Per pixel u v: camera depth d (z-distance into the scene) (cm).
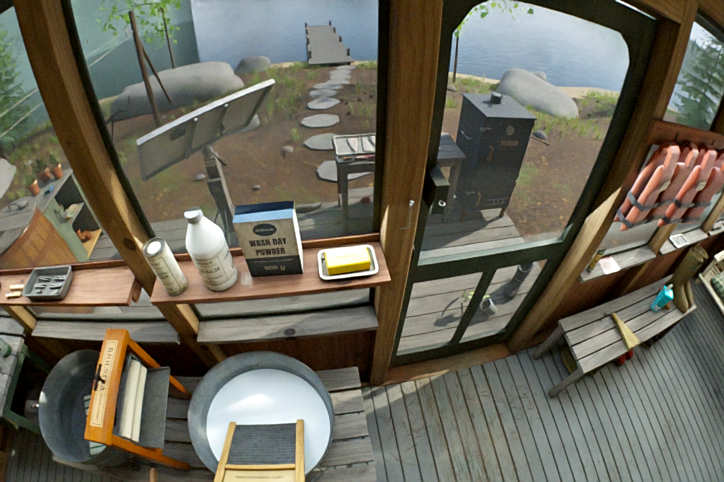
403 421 160.4
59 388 101.3
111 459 86.7
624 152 89.1
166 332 115.2
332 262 89.3
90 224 259.4
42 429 78.2
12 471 94.7
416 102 65.6
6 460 97.3
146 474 95.3
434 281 232.2
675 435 113.9
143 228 85.1
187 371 155.6
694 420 115.0
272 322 121.1
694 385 134.3
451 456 142.8
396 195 82.5
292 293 87.7
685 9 45.0
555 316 176.8
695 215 103.1
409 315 212.4
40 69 42.4
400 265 102.0
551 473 124.4
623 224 98.3
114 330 86.2
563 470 123.8
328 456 110.8
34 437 120.3
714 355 144.9
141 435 81.4
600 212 106.8
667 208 95.2
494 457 138.8
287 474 83.6
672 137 76.7
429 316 211.1
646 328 139.4
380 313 120.2
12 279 84.5
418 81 62.3
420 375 180.8
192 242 75.0
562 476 121.3
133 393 84.2
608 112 624.3
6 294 77.0
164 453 104.5
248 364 122.1
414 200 84.4
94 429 61.0
